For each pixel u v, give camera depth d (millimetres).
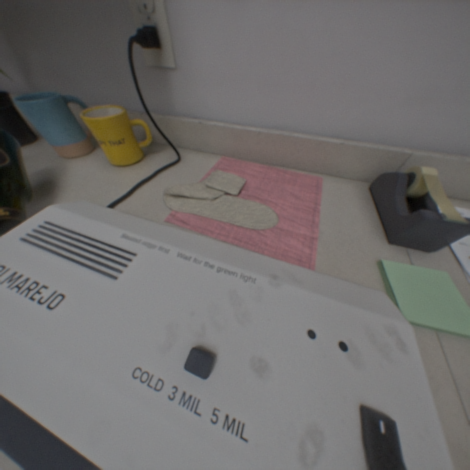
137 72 344
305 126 314
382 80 240
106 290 125
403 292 184
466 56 204
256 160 375
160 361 98
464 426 128
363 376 95
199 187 294
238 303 119
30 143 428
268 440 80
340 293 129
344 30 220
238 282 129
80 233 157
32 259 141
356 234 247
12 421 115
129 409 87
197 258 142
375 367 97
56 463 105
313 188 315
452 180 281
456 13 186
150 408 86
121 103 408
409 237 216
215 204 280
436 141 268
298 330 109
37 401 99
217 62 288
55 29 336
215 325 110
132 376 94
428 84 229
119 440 87
